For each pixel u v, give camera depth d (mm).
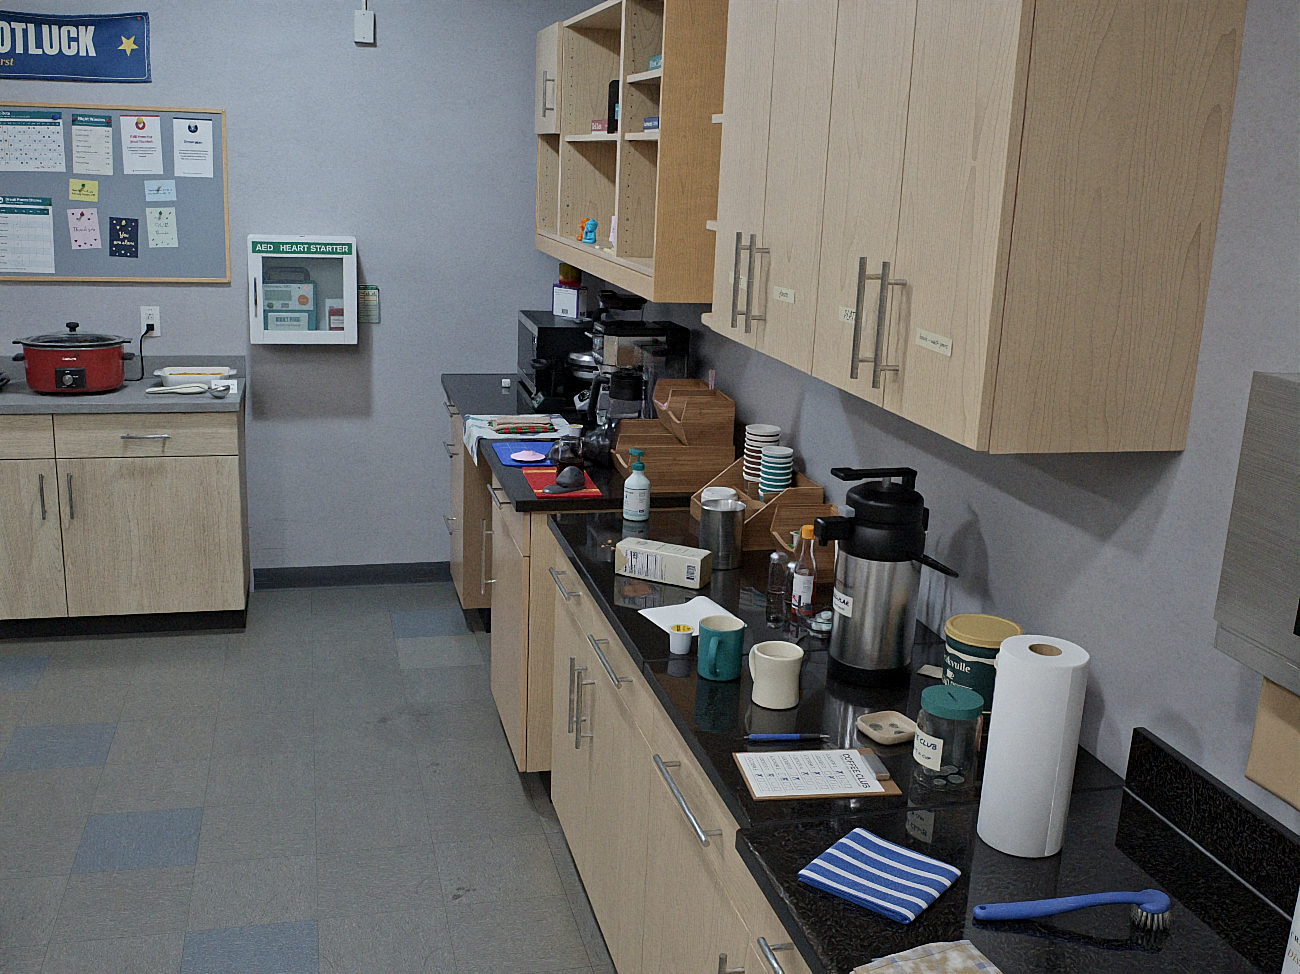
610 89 3924
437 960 2907
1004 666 1682
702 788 2068
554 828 3512
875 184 1991
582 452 3763
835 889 1604
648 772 2419
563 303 4991
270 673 4451
